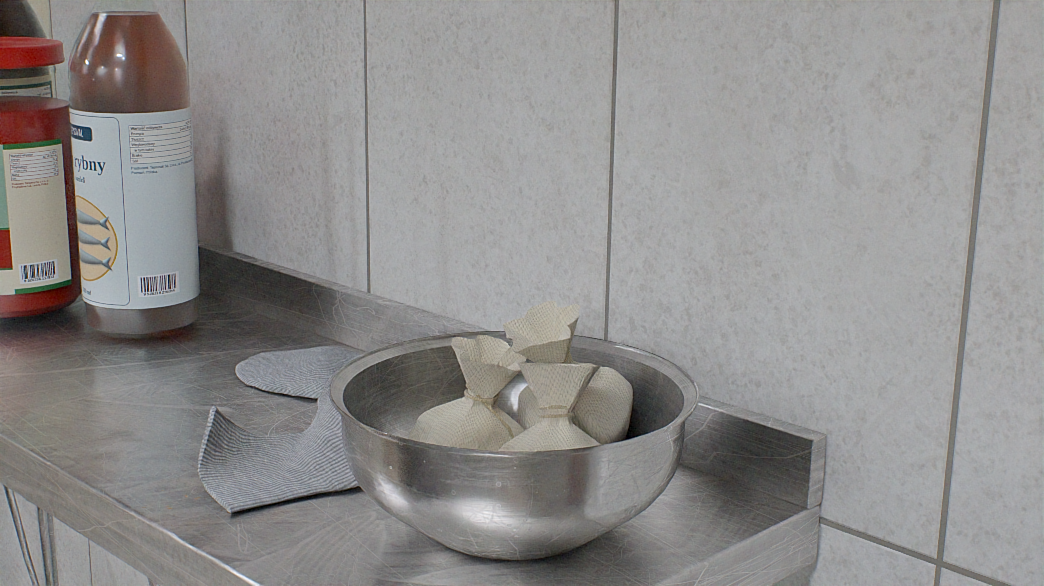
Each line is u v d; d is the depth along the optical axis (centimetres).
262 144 92.3
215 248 97.2
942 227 58.0
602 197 71.3
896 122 58.7
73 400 76.6
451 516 54.1
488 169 77.1
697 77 65.7
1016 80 54.6
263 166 92.6
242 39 91.8
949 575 60.6
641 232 69.8
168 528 60.8
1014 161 55.2
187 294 88.4
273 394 78.1
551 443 57.5
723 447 66.9
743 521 62.6
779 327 64.8
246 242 95.7
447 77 78.1
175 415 74.6
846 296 61.9
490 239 78.0
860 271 61.2
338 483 65.0
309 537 60.2
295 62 88.1
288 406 76.3
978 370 58.0
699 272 67.6
